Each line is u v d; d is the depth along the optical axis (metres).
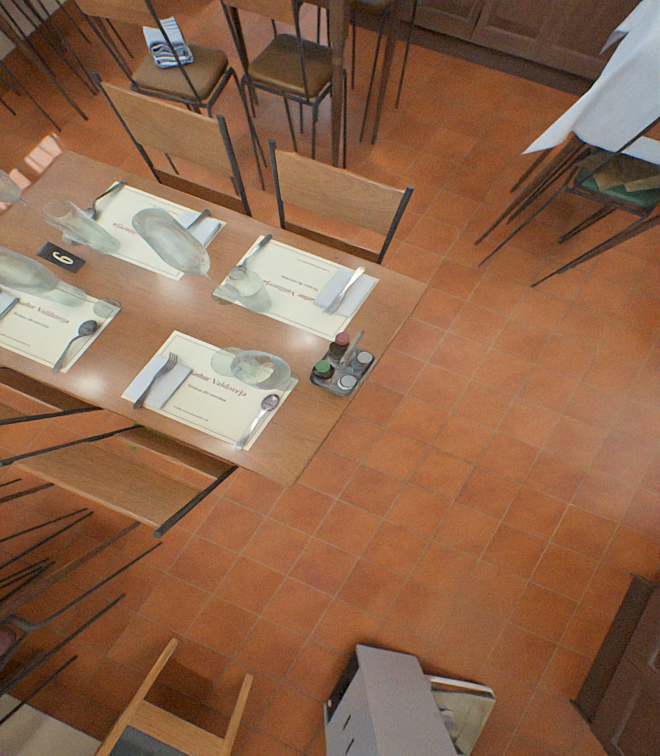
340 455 1.161
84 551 1.104
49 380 0.456
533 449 1.164
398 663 0.979
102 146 1.398
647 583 1.029
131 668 1.040
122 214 0.503
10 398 1.199
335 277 0.475
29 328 0.469
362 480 1.145
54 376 0.457
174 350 0.463
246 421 0.444
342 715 0.865
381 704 0.818
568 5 1.169
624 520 1.120
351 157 1.387
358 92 1.449
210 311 0.475
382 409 1.191
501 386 1.206
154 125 0.466
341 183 0.421
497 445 1.167
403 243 1.313
